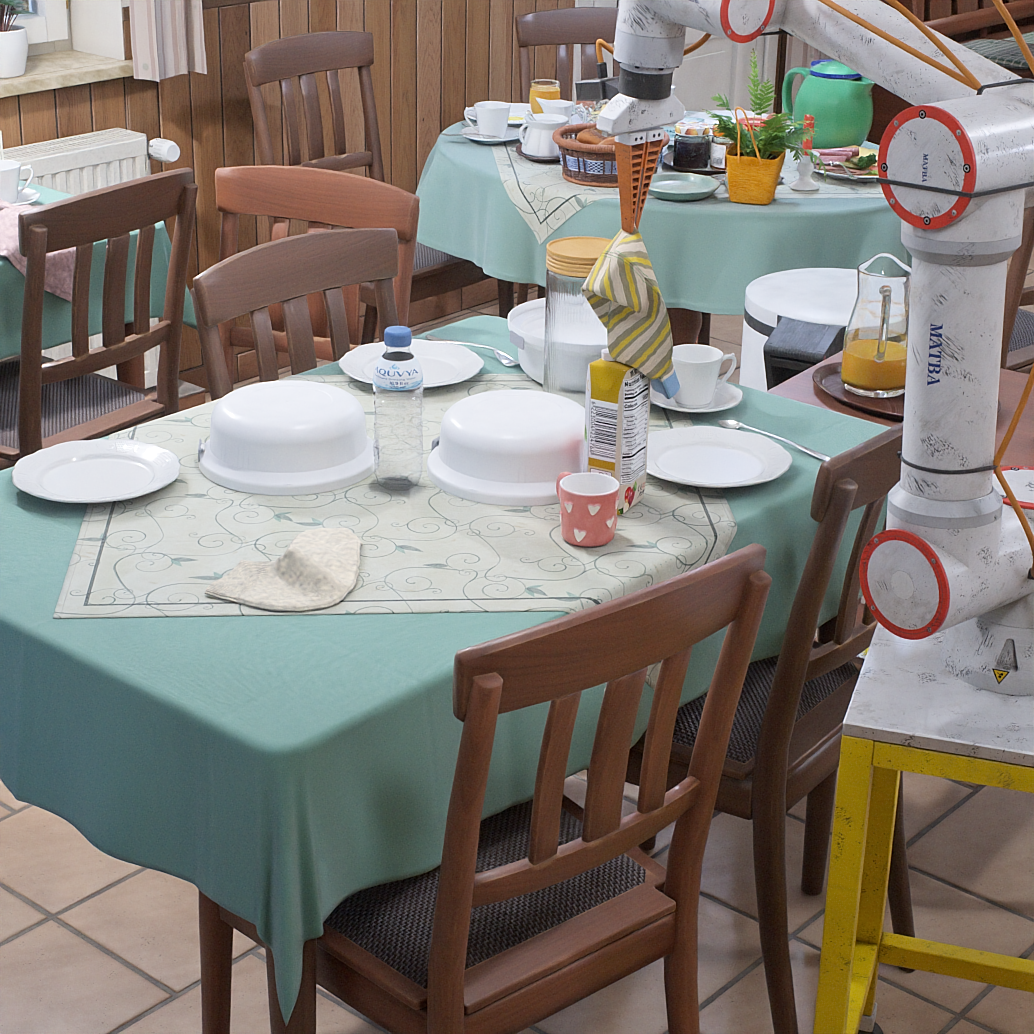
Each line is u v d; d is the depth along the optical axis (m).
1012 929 2.965
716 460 2.633
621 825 2.055
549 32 5.082
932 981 2.844
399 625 2.182
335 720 1.984
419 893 2.190
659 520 2.460
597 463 2.449
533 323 2.988
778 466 2.588
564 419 2.538
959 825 3.229
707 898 3.027
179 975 2.821
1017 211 1.888
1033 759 2.019
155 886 3.023
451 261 4.550
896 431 2.321
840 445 2.713
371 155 4.840
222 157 4.870
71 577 2.275
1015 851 3.161
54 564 2.309
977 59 2.034
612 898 2.219
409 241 3.367
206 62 4.750
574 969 2.138
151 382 4.715
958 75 1.977
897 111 7.072
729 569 1.980
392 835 2.063
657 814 2.089
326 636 2.154
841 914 2.157
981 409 1.954
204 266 4.923
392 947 2.111
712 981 2.833
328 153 5.143
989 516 1.988
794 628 2.360
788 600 2.572
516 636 1.824
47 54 4.616
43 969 2.827
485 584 2.280
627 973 2.203
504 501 2.490
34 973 2.819
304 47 4.654
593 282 2.359
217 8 4.732
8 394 3.624
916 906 3.015
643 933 2.199
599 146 3.952
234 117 4.865
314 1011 2.135
